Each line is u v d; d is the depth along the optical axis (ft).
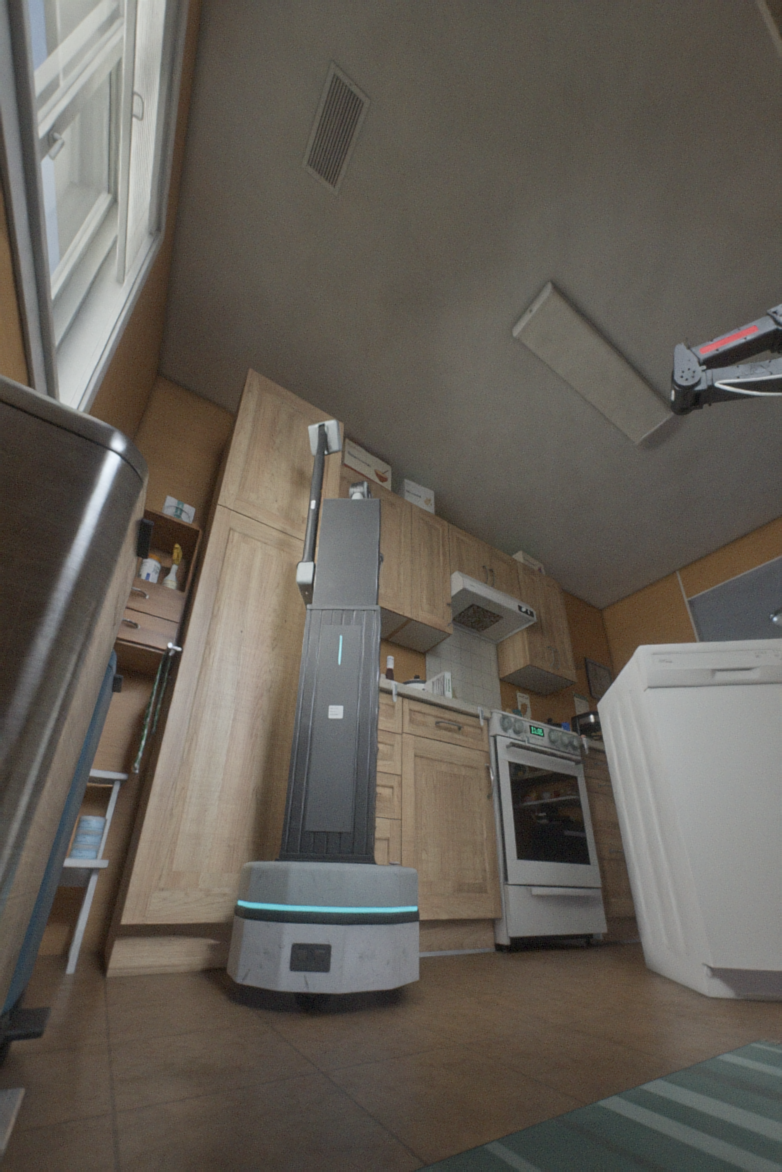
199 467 8.535
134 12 3.435
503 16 5.028
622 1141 1.691
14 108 2.086
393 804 6.250
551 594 12.176
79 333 4.562
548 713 12.004
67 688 1.327
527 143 5.882
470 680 10.695
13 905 1.238
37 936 2.167
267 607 6.192
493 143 5.891
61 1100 1.901
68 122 3.440
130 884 4.322
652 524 11.933
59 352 4.373
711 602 15.060
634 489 10.909
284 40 5.216
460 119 5.715
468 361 8.355
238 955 3.536
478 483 10.886
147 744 6.470
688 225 6.559
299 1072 2.253
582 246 6.809
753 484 10.671
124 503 1.592
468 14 5.023
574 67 5.326
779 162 5.968
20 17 1.894
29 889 1.471
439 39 5.178
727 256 6.865
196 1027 2.871
